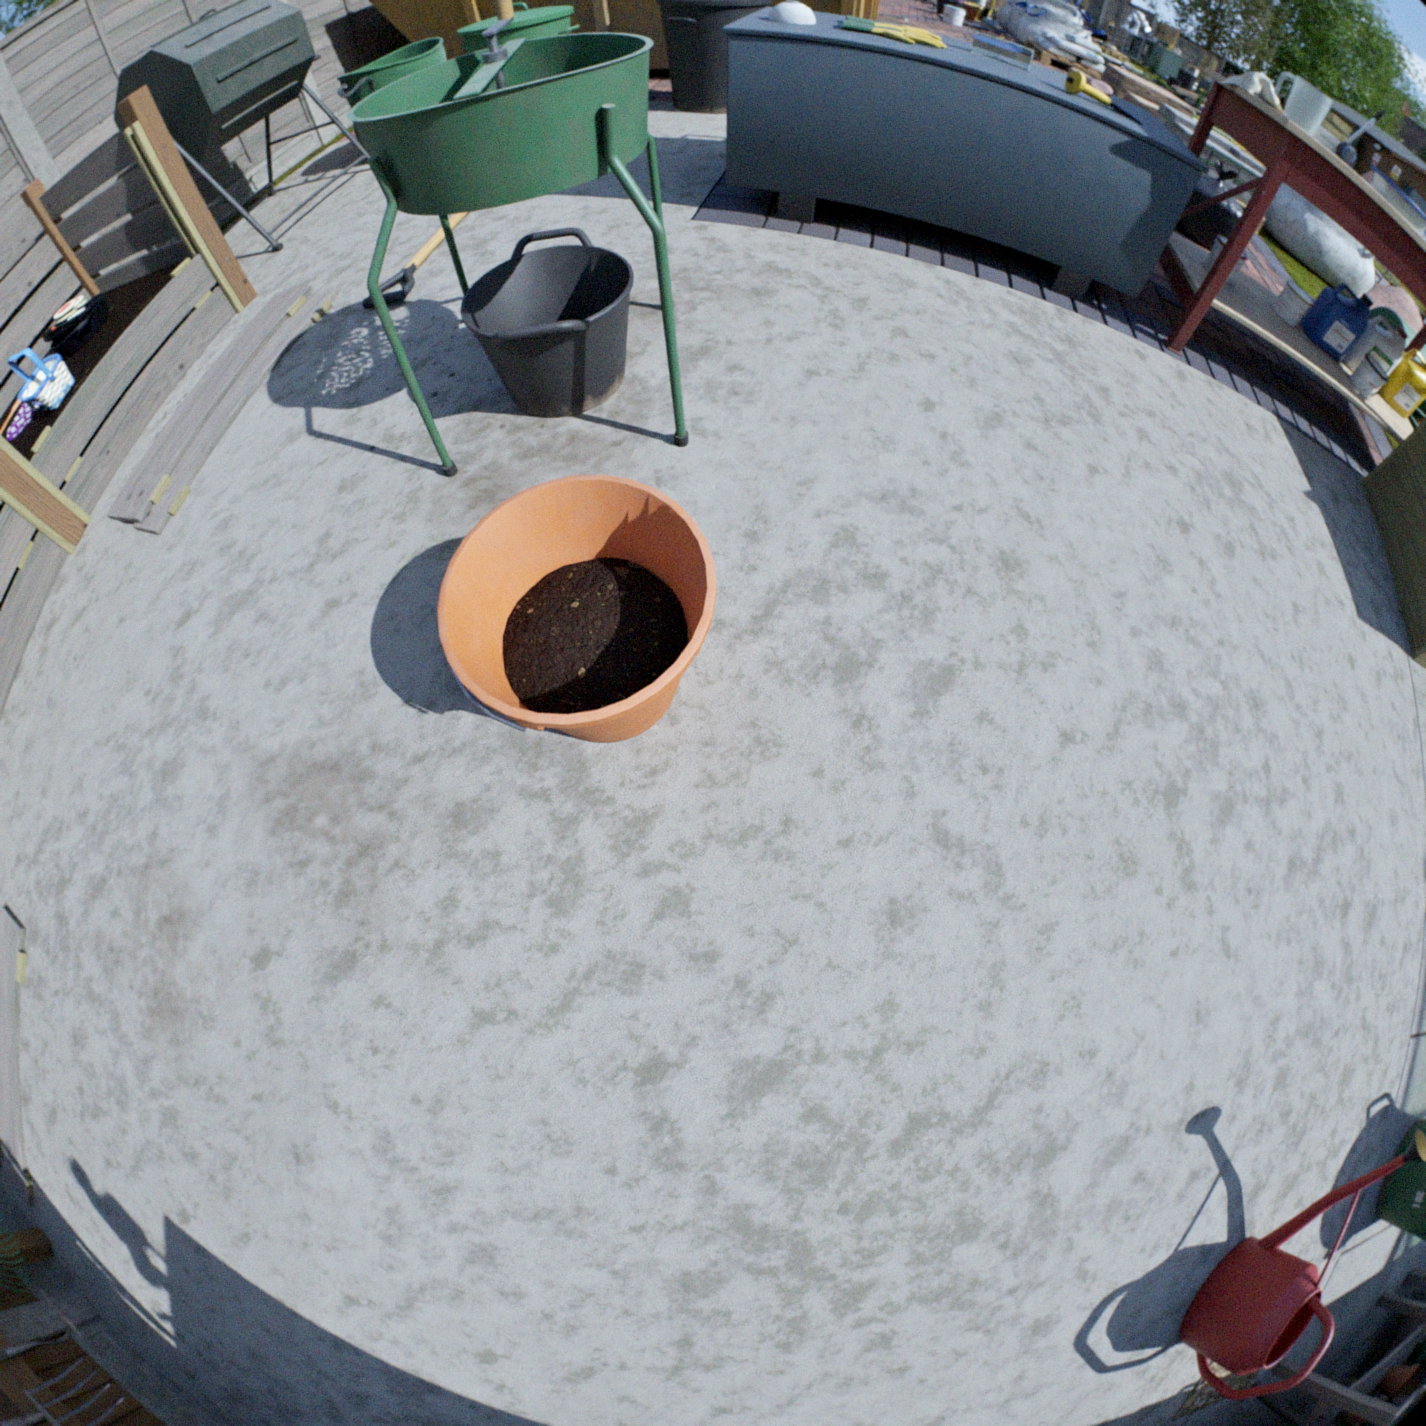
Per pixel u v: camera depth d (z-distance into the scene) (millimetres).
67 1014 686
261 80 960
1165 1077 670
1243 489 1053
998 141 929
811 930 784
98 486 1105
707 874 812
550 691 743
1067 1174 633
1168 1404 351
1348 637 921
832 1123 692
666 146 1577
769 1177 667
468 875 813
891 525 992
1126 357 1190
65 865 793
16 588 902
